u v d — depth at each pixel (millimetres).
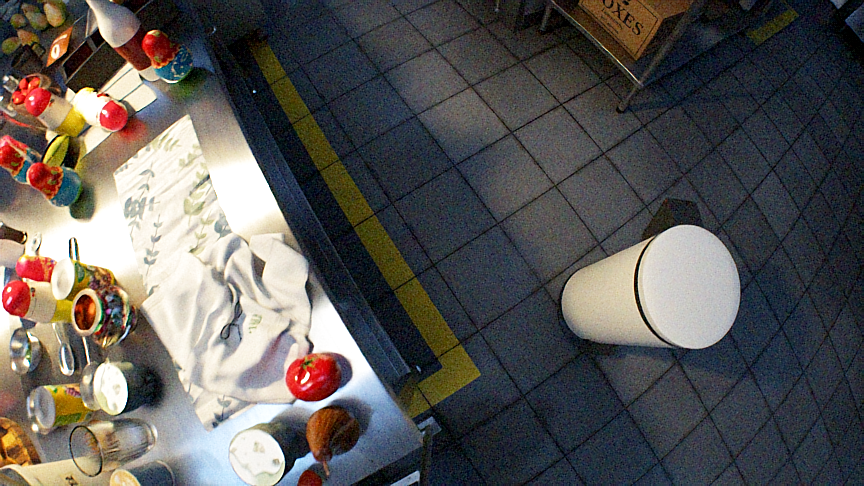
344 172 1459
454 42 1628
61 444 460
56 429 467
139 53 578
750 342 1213
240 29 1508
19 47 800
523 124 1496
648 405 1180
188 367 483
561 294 1294
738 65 1600
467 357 1260
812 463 1020
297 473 463
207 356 498
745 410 1137
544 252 1350
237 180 588
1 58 803
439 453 1171
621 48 1323
